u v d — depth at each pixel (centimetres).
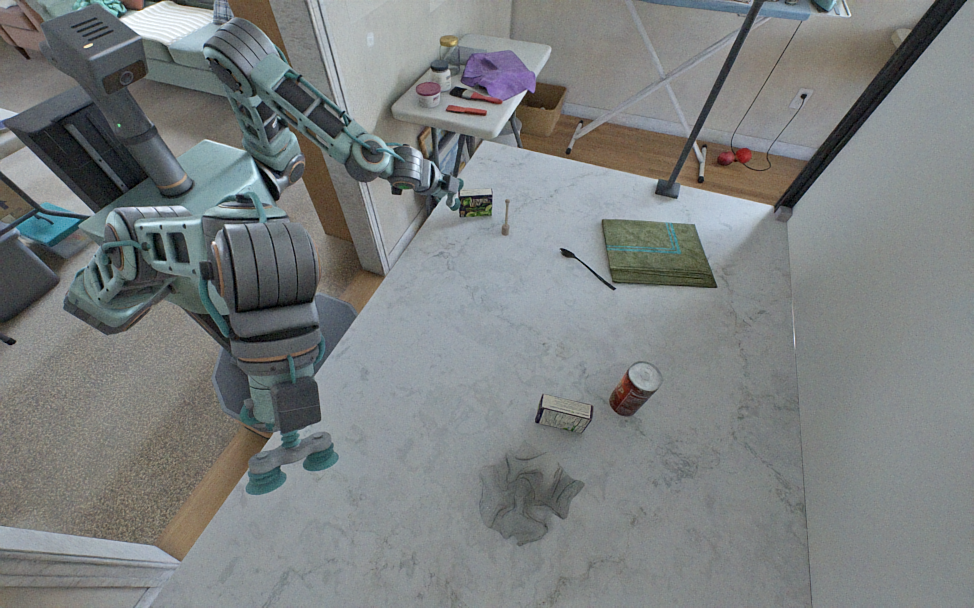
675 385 75.4
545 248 97.4
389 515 63.1
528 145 265.9
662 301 87.2
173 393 163.3
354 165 72.4
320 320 152.9
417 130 185.6
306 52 117.3
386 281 92.0
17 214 227.0
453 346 81.3
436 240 99.7
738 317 84.3
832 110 227.1
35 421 157.2
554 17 246.4
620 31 238.5
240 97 72.9
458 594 56.9
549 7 243.5
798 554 59.0
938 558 41.9
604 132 273.7
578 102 279.5
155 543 131.3
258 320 30.8
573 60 260.5
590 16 238.7
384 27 140.2
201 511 136.4
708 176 242.6
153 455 148.5
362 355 80.4
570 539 60.7
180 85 297.5
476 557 59.5
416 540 60.9
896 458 50.4
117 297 65.5
